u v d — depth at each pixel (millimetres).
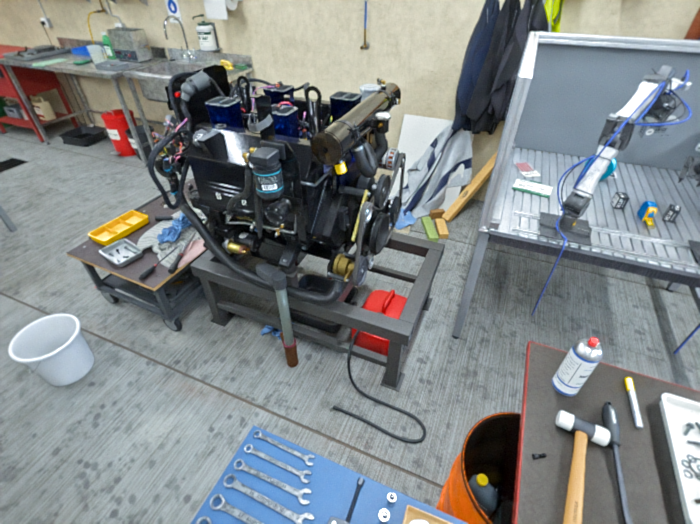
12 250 2819
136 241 2142
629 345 2116
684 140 1984
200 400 1867
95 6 3771
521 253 2765
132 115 3982
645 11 2230
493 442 1327
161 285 1964
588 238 1544
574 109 2094
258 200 1406
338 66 3152
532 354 1108
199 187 1602
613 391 1014
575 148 2207
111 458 1654
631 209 1781
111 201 3370
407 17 2739
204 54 3582
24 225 3078
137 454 1667
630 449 896
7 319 2287
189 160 1528
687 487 828
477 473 1486
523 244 1596
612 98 1998
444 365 2019
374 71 3059
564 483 839
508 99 2561
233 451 1675
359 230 1496
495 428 1245
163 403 1855
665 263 1454
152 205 2447
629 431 930
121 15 3711
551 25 2386
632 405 970
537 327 2220
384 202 1704
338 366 2017
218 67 1775
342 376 1969
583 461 852
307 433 1737
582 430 901
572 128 2152
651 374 1971
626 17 2278
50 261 2716
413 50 2852
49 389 1918
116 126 3906
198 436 1728
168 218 2285
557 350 1119
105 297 2363
